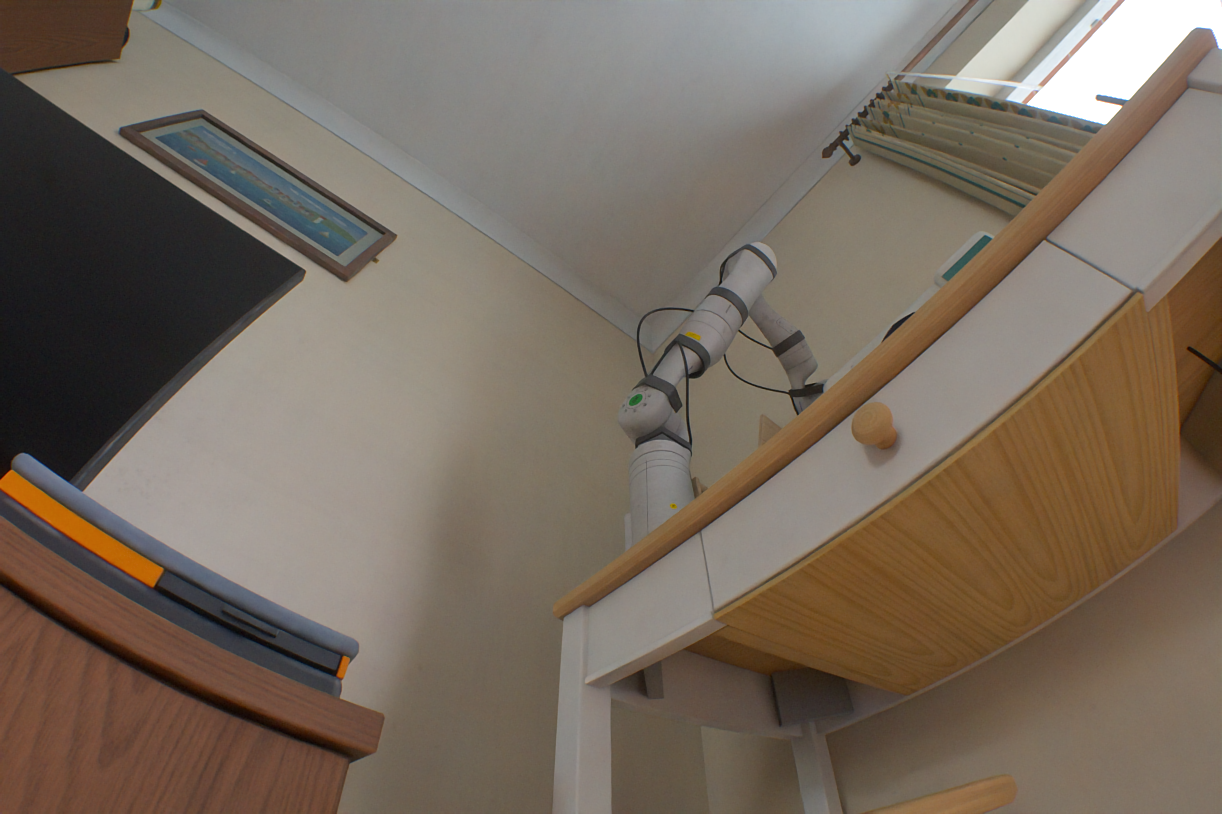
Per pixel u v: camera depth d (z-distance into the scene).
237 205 0.958
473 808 0.554
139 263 0.470
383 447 0.884
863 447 0.349
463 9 1.374
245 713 0.197
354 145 1.586
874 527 0.317
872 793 0.576
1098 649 0.429
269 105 1.369
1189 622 0.342
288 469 0.713
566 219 1.872
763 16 1.391
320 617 0.603
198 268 0.540
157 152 0.849
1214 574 0.337
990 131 0.897
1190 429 0.381
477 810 0.555
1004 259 0.292
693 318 0.846
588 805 0.380
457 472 0.975
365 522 0.757
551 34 1.445
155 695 0.166
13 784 0.094
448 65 1.493
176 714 0.168
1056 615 0.463
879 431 0.311
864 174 1.448
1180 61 0.183
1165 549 0.406
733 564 0.403
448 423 1.049
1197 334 0.318
